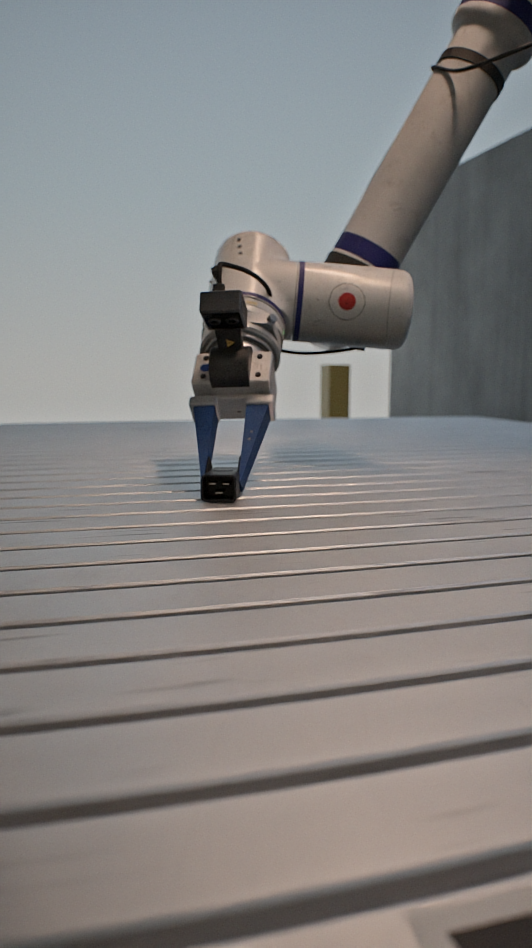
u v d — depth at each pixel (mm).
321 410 2931
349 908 151
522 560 420
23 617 319
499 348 4334
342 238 917
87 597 349
